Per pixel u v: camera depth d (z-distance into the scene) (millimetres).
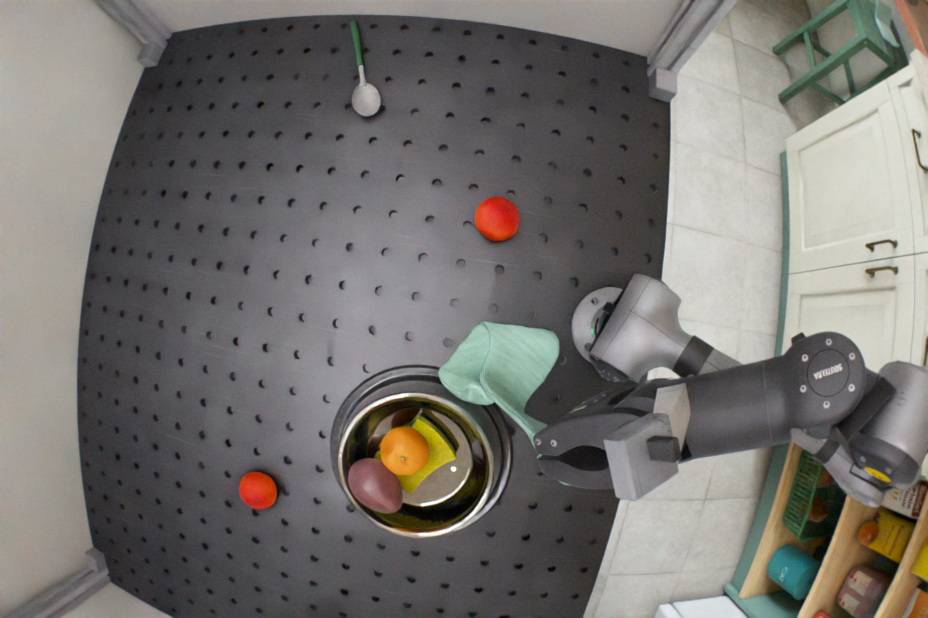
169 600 592
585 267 604
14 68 291
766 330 1354
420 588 594
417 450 519
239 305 609
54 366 536
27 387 461
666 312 466
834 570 838
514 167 607
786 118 1372
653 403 313
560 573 594
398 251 605
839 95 1326
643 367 470
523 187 606
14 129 343
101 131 560
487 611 593
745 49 1379
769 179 1366
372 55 612
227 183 608
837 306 969
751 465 1344
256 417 604
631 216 605
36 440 475
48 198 469
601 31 575
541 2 535
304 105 610
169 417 600
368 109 605
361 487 509
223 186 608
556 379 601
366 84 601
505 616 602
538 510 596
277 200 607
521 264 604
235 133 610
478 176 607
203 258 606
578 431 342
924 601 452
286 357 602
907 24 500
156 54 598
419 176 607
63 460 547
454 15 601
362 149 608
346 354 602
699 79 1375
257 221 606
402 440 519
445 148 620
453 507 567
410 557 595
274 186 608
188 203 608
